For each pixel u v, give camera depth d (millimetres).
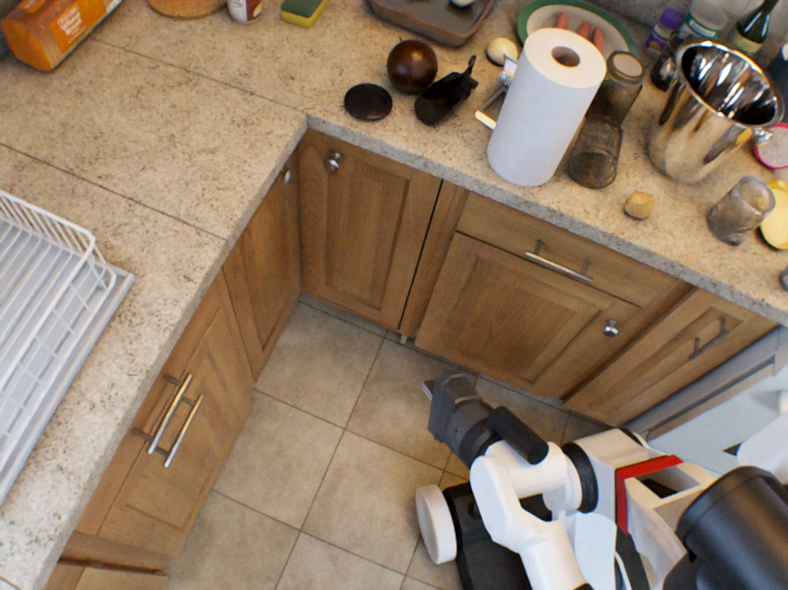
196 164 945
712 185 1071
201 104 1003
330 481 1627
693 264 980
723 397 1205
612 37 1214
